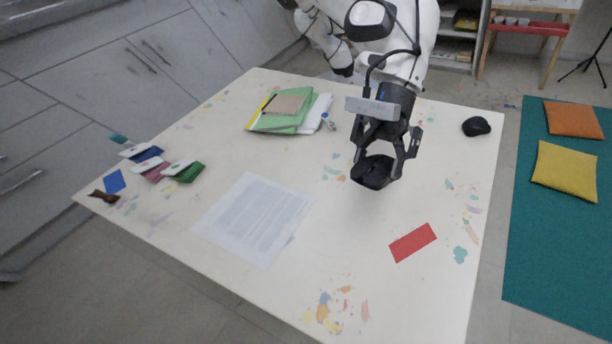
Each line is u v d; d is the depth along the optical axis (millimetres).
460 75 1962
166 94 1452
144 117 1382
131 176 725
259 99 942
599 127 1405
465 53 1929
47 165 1105
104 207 658
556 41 1913
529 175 1293
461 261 505
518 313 907
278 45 2102
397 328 439
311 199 629
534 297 932
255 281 508
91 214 1314
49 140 1094
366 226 571
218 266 534
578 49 1902
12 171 1024
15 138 1012
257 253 546
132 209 647
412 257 518
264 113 794
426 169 667
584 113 1462
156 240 584
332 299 477
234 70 1798
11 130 999
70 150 1158
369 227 569
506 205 1194
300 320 457
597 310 893
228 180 690
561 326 873
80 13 1069
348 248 540
